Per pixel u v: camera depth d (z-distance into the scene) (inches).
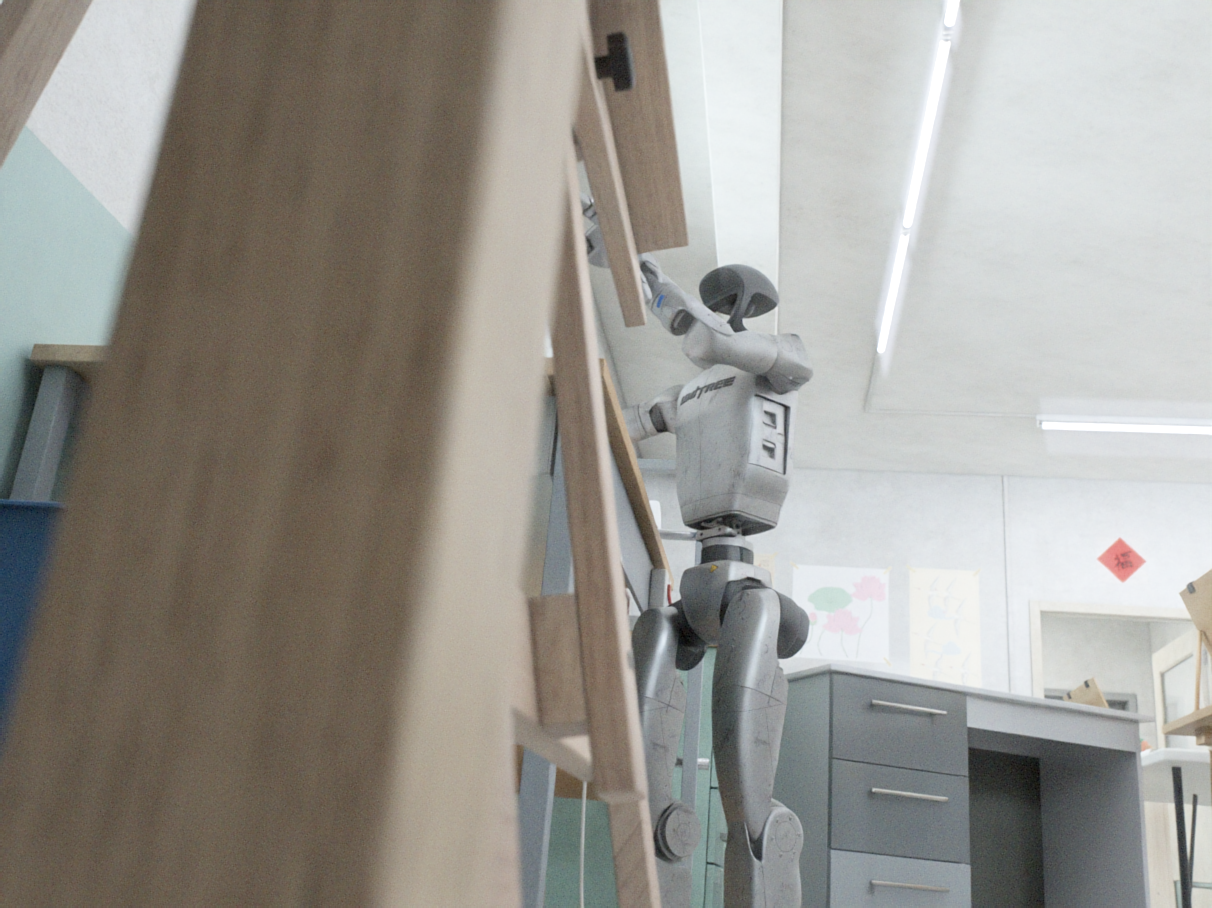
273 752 5.76
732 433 75.62
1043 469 296.04
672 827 72.45
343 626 5.94
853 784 104.25
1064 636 404.43
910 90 163.17
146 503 6.33
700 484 76.67
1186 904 123.88
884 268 209.21
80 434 6.57
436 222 6.72
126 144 67.78
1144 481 297.33
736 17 137.71
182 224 6.95
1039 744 129.52
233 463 6.35
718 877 114.04
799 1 148.87
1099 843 119.10
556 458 53.91
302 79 7.21
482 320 6.79
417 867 5.94
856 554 300.55
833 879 100.94
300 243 6.79
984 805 125.52
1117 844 116.89
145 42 69.37
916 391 257.97
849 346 239.82
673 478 314.42
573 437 20.98
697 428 77.96
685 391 81.20
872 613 294.73
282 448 6.34
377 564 6.03
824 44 155.91
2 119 26.69
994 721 112.25
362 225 6.78
